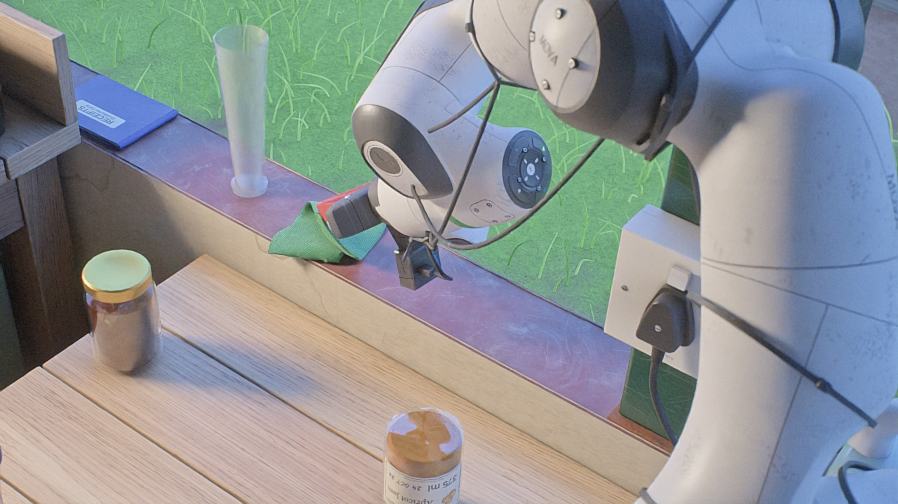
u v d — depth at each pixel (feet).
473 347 4.157
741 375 2.209
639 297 3.398
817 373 2.149
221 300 4.605
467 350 4.173
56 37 4.627
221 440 4.070
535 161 3.549
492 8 2.807
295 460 4.020
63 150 4.897
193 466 3.983
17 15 4.737
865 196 2.123
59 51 4.664
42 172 4.986
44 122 4.877
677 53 2.192
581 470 4.052
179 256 4.990
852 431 2.183
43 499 3.843
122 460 3.981
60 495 3.858
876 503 2.310
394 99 3.451
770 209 2.136
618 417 3.913
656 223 3.334
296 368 4.348
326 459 4.030
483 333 4.214
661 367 3.691
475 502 3.924
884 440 3.475
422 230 3.859
